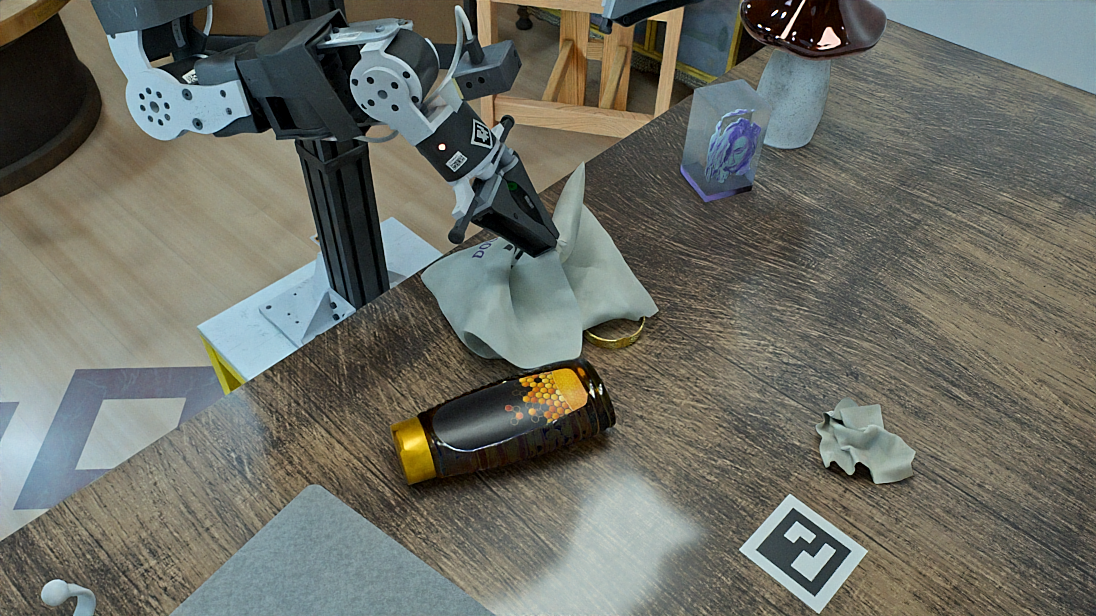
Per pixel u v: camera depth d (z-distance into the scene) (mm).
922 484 664
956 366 751
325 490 649
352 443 683
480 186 671
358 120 669
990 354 762
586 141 2356
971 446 690
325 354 750
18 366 1750
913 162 970
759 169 956
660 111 1969
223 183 2197
